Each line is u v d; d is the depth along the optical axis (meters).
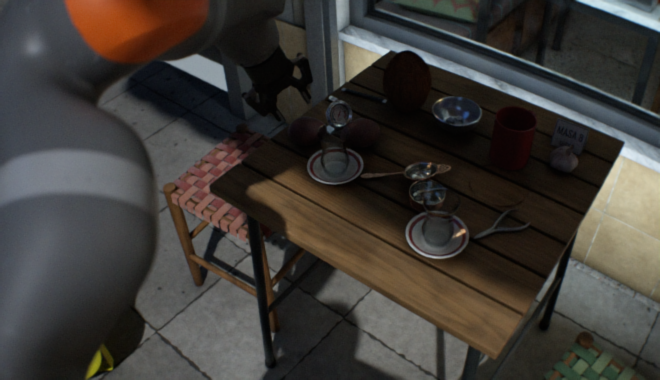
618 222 1.610
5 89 0.439
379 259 0.968
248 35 0.886
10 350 0.328
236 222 1.440
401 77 1.173
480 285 0.917
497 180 1.092
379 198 1.073
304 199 1.080
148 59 0.517
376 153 1.169
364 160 1.151
